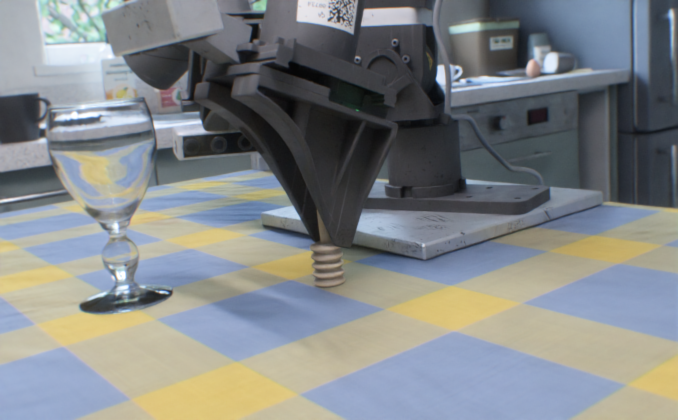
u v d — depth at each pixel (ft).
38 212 2.703
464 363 1.039
